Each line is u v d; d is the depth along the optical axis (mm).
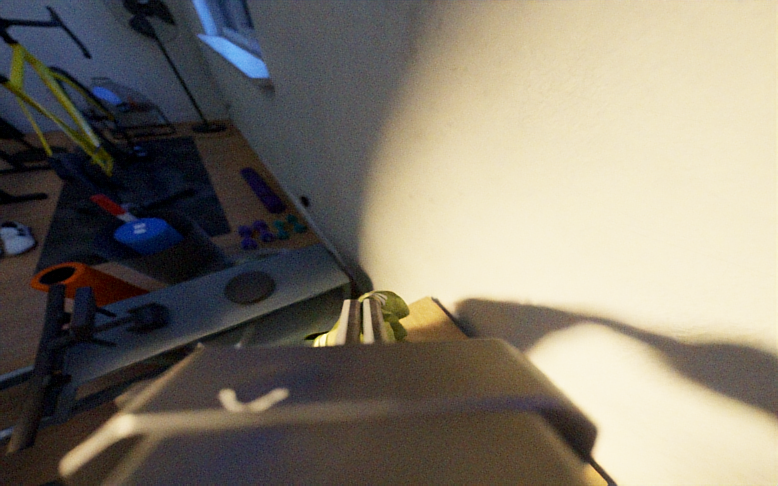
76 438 713
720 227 147
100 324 646
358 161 522
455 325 462
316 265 853
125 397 61
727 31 116
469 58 224
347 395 51
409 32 264
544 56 178
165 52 1827
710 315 170
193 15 1447
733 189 137
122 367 580
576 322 262
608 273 212
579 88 170
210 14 1285
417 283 570
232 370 58
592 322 247
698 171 144
